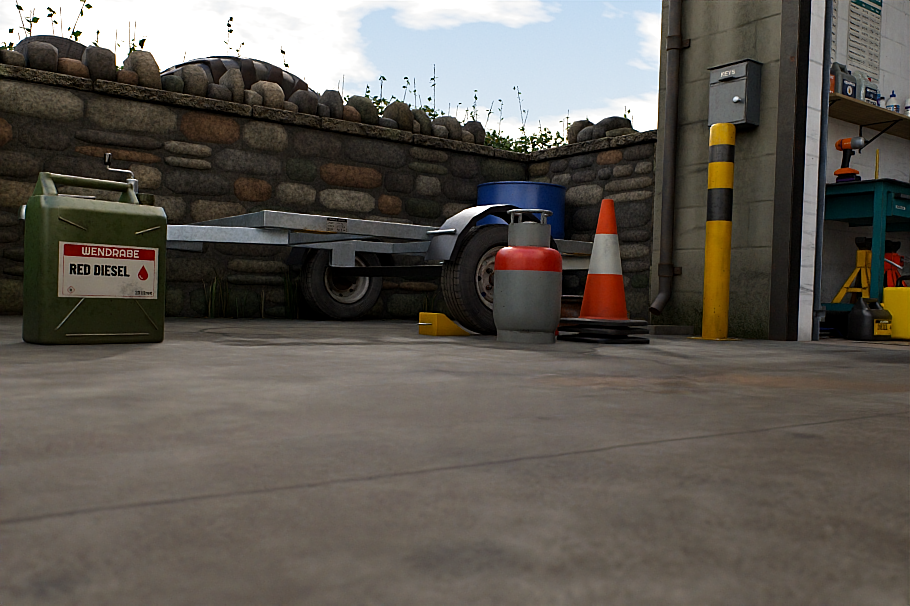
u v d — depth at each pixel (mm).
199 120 4305
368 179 4920
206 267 4354
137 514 569
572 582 463
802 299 3874
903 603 447
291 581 448
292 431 925
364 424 990
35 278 2092
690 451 886
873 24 5360
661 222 4329
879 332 4130
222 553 493
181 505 596
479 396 1312
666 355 2477
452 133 5331
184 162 4260
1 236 3781
